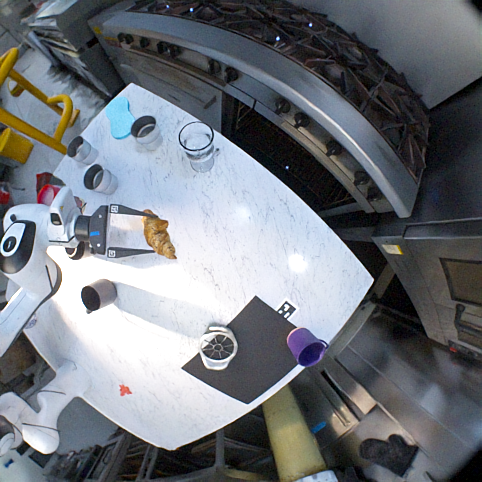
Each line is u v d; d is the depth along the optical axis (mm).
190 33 341
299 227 476
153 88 836
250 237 476
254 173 483
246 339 461
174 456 713
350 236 681
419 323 556
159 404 455
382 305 892
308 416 716
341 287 468
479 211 111
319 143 461
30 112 1306
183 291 472
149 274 475
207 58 423
